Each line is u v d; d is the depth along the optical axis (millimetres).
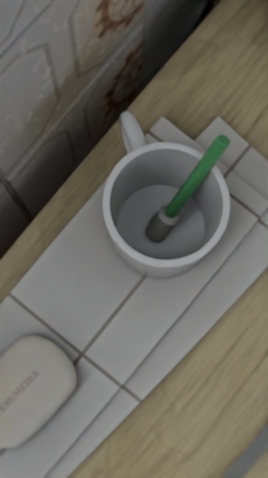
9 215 568
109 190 434
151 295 509
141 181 497
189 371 513
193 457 502
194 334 511
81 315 506
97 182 537
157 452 503
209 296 516
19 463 488
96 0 414
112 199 455
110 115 628
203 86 551
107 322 505
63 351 486
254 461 488
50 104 475
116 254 514
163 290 509
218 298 515
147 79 698
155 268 440
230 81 552
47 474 493
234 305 522
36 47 387
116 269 512
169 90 550
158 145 439
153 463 501
